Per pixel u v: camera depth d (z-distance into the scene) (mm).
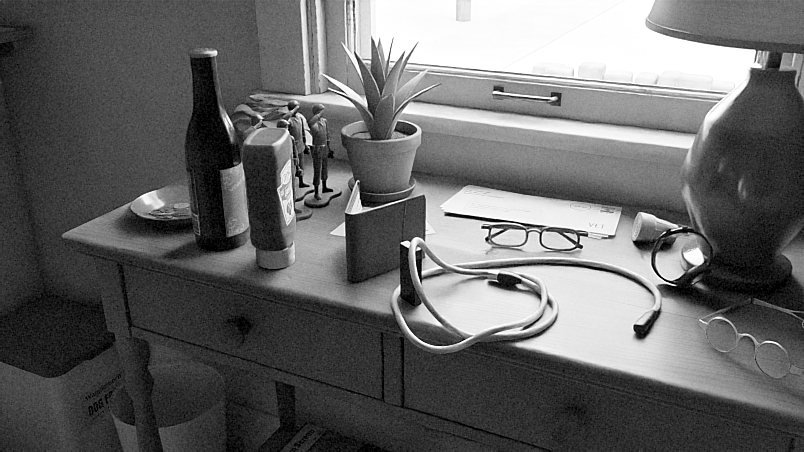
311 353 960
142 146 1592
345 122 1325
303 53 1313
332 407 1626
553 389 818
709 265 874
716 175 846
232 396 1760
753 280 878
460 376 868
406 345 886
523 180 1216
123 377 1775
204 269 951
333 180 1238
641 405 777
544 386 822
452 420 897
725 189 839
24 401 1676
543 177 1199
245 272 940
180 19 1425
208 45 1419
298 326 953
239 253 990
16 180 1795
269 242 914
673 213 1103
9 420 1735
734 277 883
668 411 766
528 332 797
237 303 986
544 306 844
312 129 1097
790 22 701
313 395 1639
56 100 1657
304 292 893
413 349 884
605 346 783
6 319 1761
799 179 818
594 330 811
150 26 1464
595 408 803
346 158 1352
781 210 824
